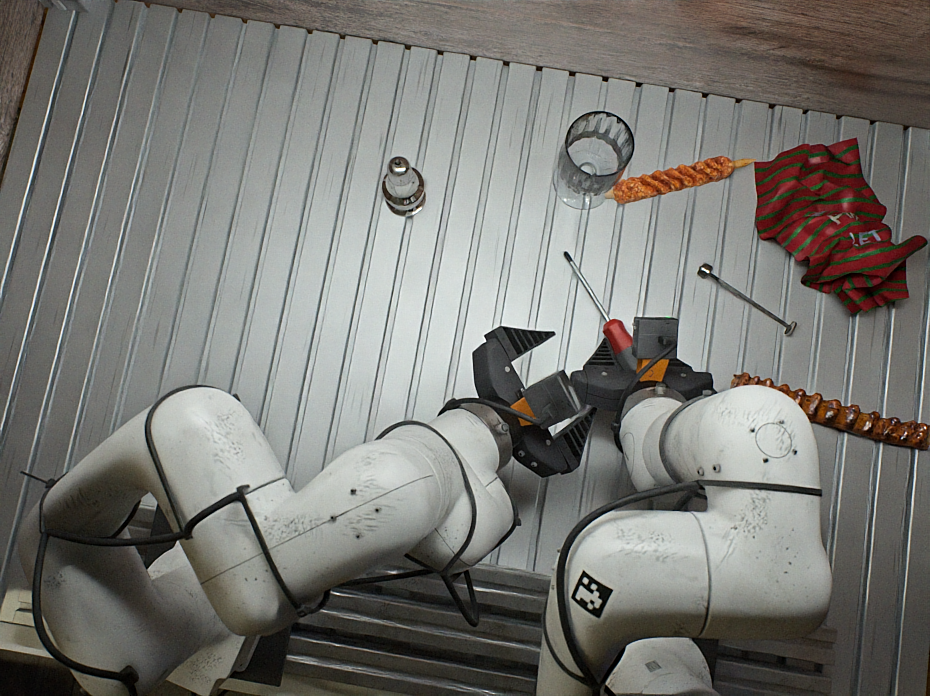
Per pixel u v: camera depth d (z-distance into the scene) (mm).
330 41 1005
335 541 471
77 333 949
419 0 899
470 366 945
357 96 994
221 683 815
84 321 952
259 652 853
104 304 955
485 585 876
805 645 866
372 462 486
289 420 935
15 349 946
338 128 988
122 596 600
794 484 482
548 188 978
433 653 890
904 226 972
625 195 960
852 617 905
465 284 972
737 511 486
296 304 955
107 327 951
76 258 963
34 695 1750
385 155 996
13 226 968
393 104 995
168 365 956
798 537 475
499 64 1001
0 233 967
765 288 960
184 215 971
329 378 942
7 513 918
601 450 931
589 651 490
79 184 976
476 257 965
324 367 944
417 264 963
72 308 964
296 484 924
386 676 856
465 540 583
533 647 867
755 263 970
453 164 994
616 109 993
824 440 934
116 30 1006
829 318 955
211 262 963
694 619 472
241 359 958
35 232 967
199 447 490
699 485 508
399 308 955
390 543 477
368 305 955
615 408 833
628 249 967
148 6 1229
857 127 990
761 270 963
